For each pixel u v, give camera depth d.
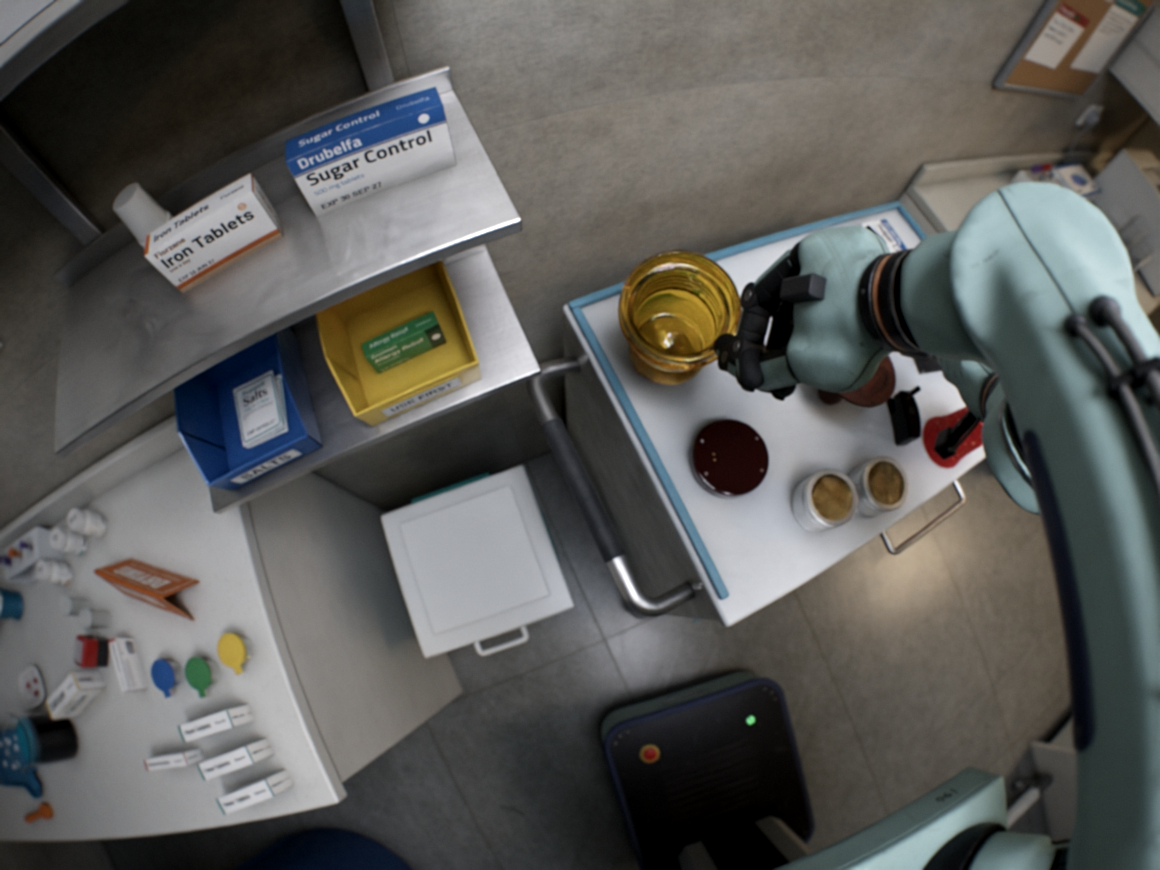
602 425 0.767
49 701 0.450
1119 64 0.553
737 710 1.165
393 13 0.302
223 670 0.568
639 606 0.619
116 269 0.324
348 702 0.717
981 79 0.603
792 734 1.146
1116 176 0.851
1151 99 0.525
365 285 0.326
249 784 0.498
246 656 0.557
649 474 0.613
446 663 1.364
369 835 1.222
